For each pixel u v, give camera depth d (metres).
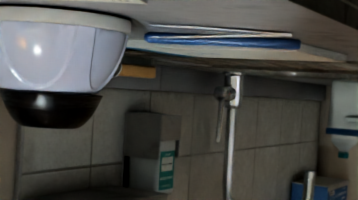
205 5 0.426
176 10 0.462
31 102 0.498
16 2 0.474
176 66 1.419
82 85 0.505
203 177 1.693
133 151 1.355
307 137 2.398
